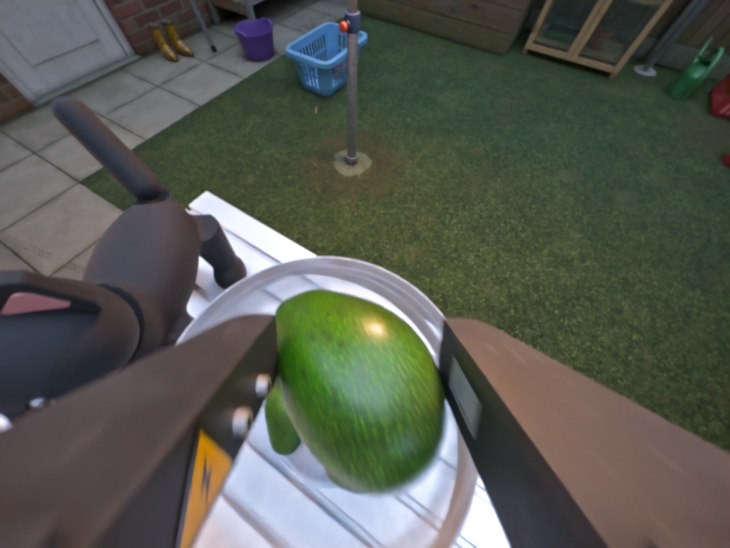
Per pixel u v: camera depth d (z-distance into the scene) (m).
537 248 1.399
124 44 2.119
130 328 0.189
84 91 1.951
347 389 0.076
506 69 2.263
